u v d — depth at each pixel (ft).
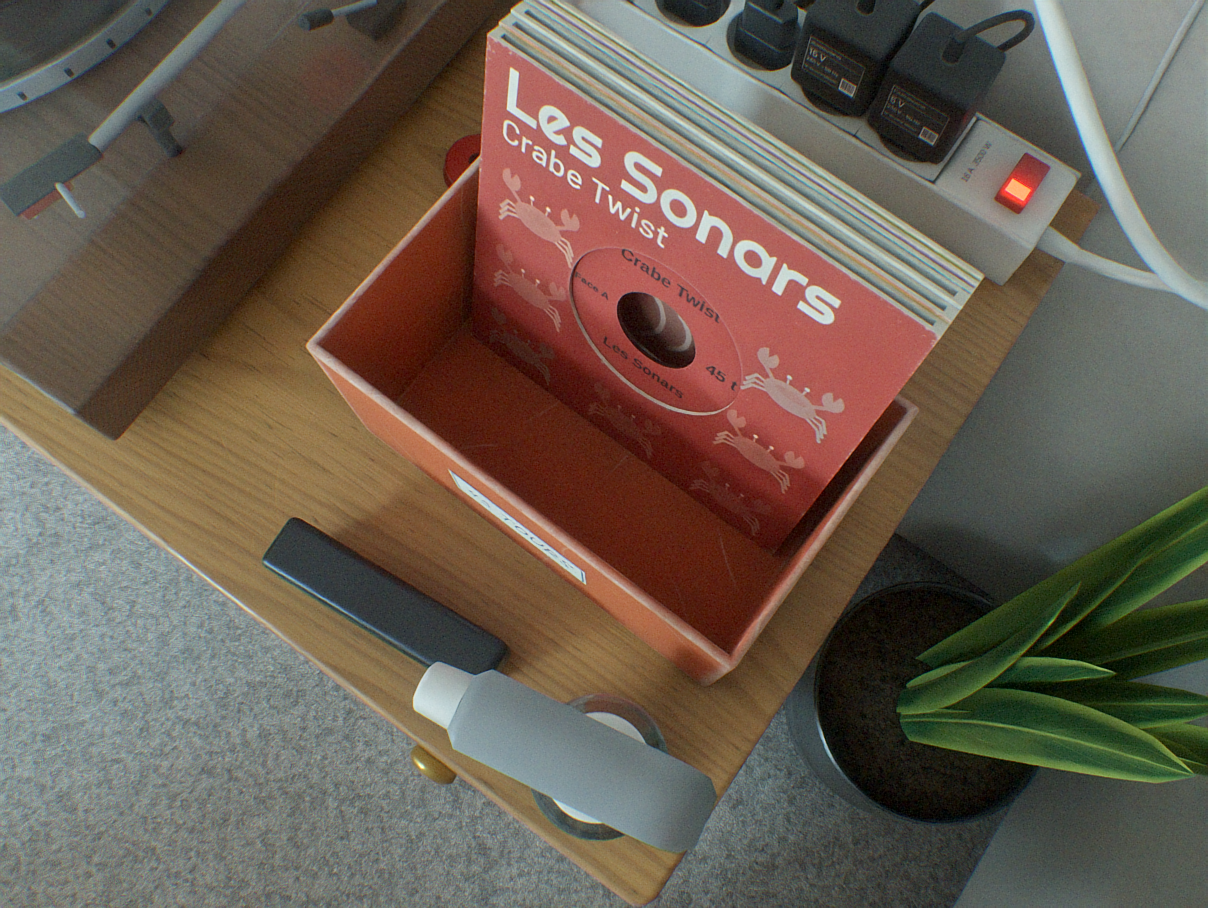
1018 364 2.549
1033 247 1.582
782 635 1.541
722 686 1.518
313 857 3.698
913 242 1.066
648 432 1.521
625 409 1.515
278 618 1.533
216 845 3.702
